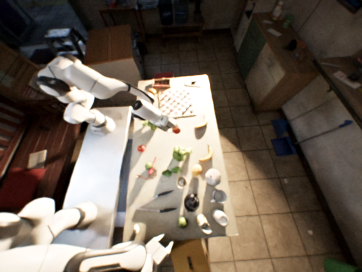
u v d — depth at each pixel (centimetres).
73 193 94.8
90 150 108.5
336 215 136.9
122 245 49.2
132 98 218.5
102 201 92.0
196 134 113.8
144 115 66.7
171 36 276.3
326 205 145.1
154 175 100.2
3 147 144.9
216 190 87.2
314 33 145.3
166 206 91.2
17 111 159.8
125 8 206.6
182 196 93.5
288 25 167.0
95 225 86.1
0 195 126.5
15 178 132.2
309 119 158.1
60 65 55.1
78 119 82.0
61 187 140.4
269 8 197.9
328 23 131.4
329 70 108.9
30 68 164.5
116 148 108.5
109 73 167.6
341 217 132.6
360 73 106.5
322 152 146.1
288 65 140.7
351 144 120.5
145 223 87.3
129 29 178.6
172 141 111.7
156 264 55.3
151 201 92.8
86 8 245.9
